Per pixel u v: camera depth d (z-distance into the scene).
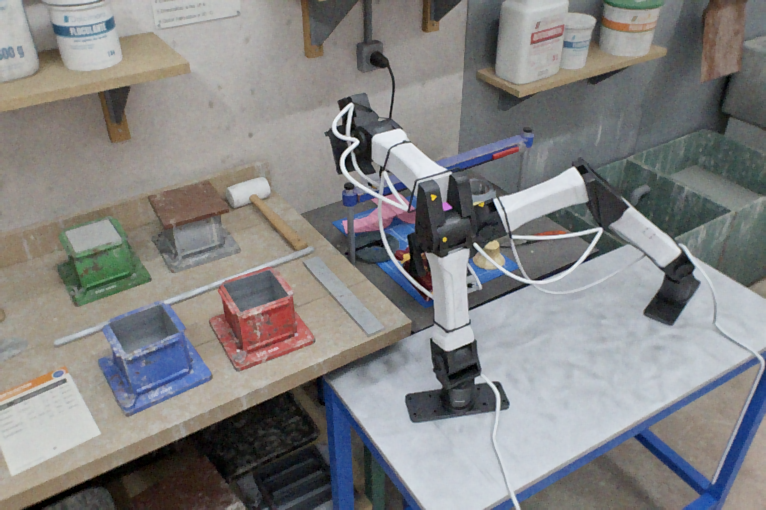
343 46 1.877
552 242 1.868
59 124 1.573
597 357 1.480
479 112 2.271
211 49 1.681
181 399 1.280
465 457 1.268
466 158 1.807
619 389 1.403
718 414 2.346
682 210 2.648
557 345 1.511
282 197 2.011
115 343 1.241
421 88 2.095
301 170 2.001
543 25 1.994
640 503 2.066
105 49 1.353
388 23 1.919
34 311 1.491
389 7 1.896
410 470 1.246
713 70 2.653
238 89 1.771
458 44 2.090
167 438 1.238
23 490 1.122
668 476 2.144
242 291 1.414
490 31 2.127
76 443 1.197
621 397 1.386
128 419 1.242
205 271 1.604
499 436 1.308
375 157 1.301
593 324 1.567
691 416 2.340
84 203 1.695
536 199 1.415
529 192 1.431
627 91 2.645
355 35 1.881
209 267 1.617
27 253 1.637
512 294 1.658
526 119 2.411
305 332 1.411
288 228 1.699
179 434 1.249
